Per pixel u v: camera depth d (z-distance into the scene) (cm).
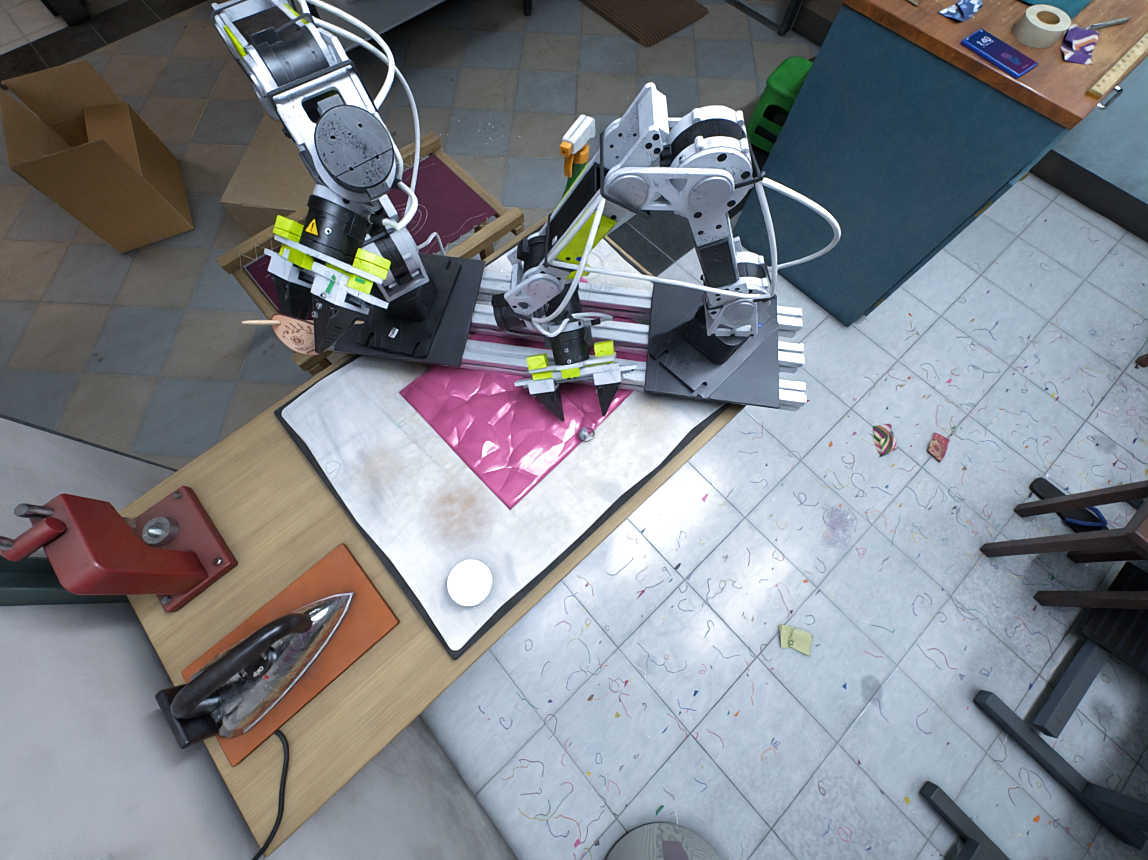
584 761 130.7
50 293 186.1
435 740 131.6
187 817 58.3
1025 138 108.7
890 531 153.2
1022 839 124.6
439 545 72.3
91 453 92.9
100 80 178.6
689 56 237.3
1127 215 194.8
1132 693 136.7
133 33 243.6
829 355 176.4
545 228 59.3
